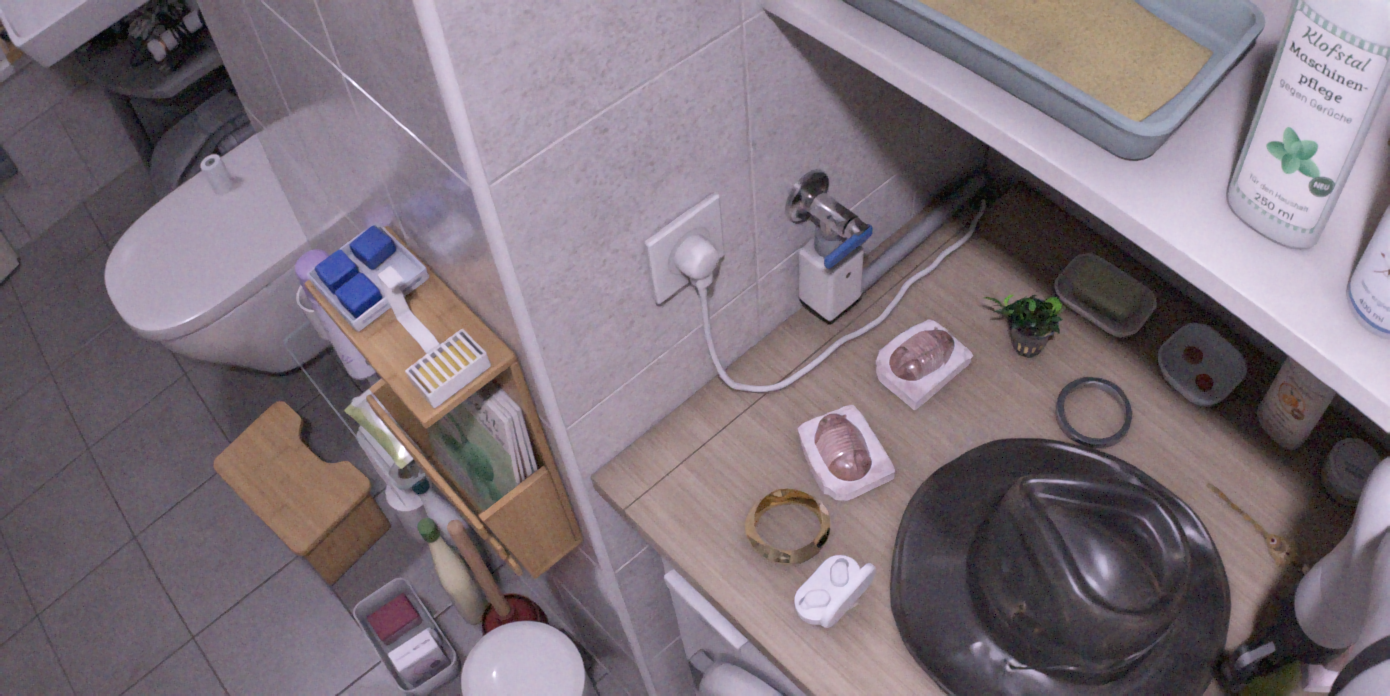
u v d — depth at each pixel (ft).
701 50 2.840
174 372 7.931
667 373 3.717
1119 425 3.687
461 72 2.324
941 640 3.265
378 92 2.752
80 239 8.925
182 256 6.551
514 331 3.108
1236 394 3.711
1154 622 2.884
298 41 3.118
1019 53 2.580
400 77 2.527
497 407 3.498
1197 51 2.559
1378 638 1.537
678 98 2.896
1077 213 4.240
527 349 3.124
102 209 9.122
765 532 3.577
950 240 4.228
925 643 3.269
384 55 2.524
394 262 3.471
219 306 6.314
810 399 3.860
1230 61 2.343
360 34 2.576
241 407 7.686
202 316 6.279
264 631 6.632
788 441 3.769
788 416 3.827
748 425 3.819
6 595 6.859
